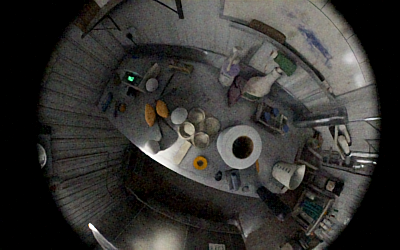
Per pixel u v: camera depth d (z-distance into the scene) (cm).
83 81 19.6
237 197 112.8
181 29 23.0
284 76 25.2
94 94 32.7
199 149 35.5
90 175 32.8
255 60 26.9
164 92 38.8
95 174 39.7
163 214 61.4
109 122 56.9
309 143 35.6
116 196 69.9
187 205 110.2
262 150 35.8
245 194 33.0
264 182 33.7
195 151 35.7
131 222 31.5
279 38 11.4
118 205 39.9
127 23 16.4
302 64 12.6
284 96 33.9
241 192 33.2
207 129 36.3
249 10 9.5
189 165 34.9
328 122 15.7
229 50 28.1
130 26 18.9
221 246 37.1
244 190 33.1
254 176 34.2
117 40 27.9
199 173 34.5
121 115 37.3
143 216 46.0
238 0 7.7
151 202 71.1
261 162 35.1
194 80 39.5
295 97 29.9
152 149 29.5
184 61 41.1
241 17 12.4
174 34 26.2
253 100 37.0
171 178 116.7
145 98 38.4
